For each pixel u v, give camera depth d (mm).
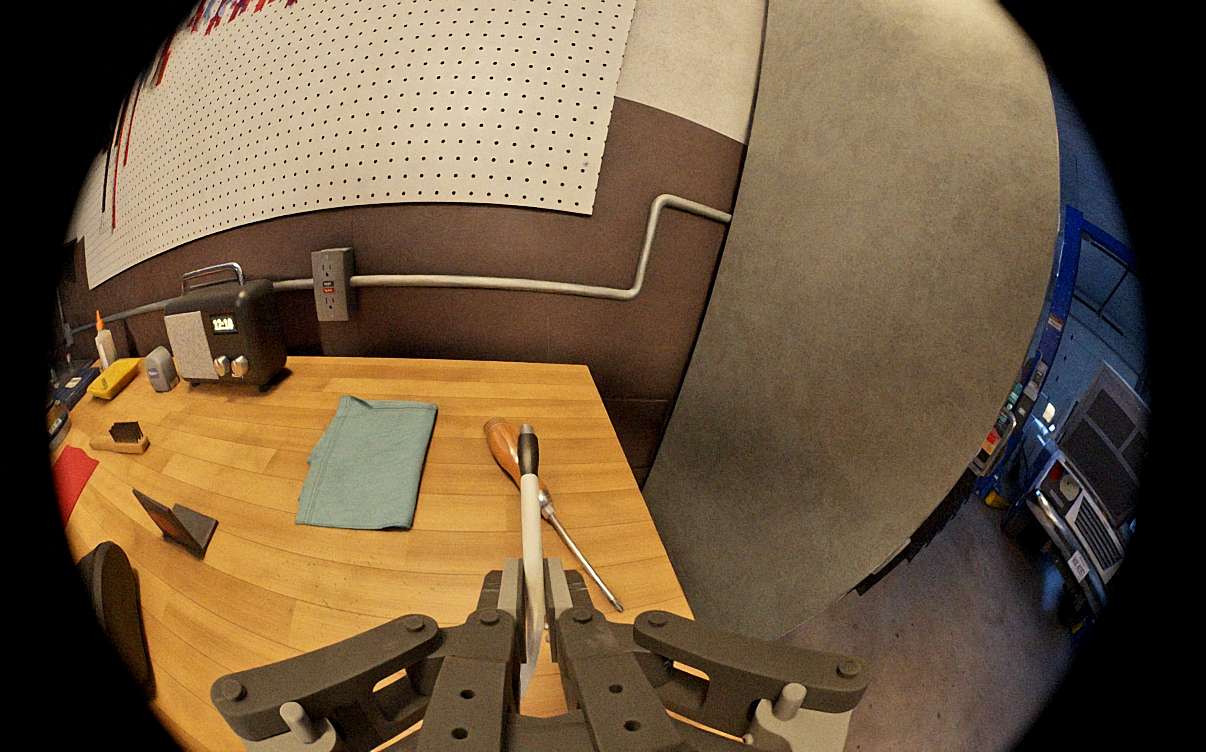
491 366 465
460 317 467
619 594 204
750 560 380
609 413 638
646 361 596
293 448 232
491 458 304
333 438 255
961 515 1393
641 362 594
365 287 395
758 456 396
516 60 264
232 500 147
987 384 116
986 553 956
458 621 160
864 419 243
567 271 471
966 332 135
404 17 168
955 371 147
